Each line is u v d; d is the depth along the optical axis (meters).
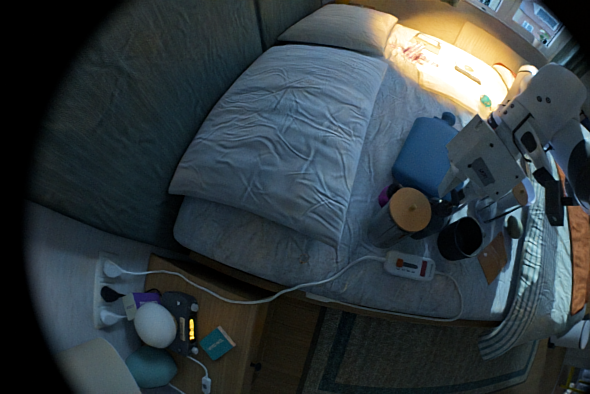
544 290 0.372
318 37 0.610
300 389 0.848
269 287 0.602
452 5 0.744
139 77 0.201
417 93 0.615
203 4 0.210
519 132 0.173
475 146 0.229
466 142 0.247
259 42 0.559
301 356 0.903
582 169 0.106
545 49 0.601
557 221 0.130
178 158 0.457
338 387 0.857
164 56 0.230
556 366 0.767
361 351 0.915
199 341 0.429
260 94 0.420
